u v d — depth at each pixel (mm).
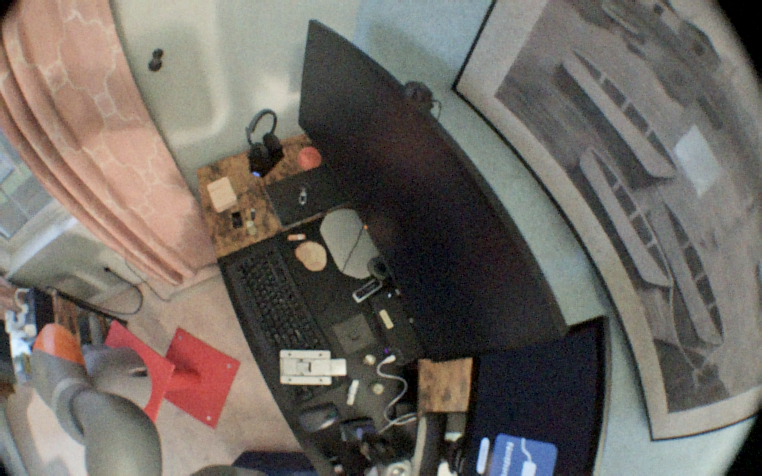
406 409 634
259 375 1249
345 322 729
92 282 1007
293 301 707
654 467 186
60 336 298
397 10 553
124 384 502
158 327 1221
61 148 352
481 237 354
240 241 781
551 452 239
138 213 809
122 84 407
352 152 614
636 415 300
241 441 1060
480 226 350
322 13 645
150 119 561
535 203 491
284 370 629
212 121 812
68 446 569
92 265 925
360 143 568
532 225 518
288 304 705
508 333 341
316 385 632
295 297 721
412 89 355
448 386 582
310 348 664
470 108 539
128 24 329
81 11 149
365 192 630
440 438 507
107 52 300
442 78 564
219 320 1330
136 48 410
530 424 308
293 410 603
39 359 218
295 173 926
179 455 917
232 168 893
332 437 587
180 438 971
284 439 1116
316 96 652
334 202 857
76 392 206
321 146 751
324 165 917
